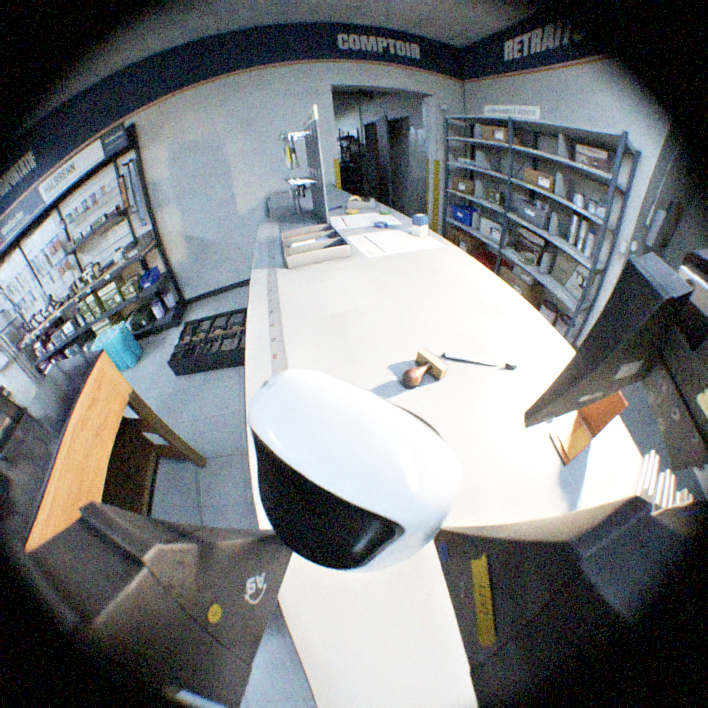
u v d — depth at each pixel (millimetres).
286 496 69
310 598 184
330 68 1081
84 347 1823
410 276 640
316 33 722
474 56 810
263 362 461
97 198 1117
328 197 1508
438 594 173
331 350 469
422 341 468
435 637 123
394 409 52
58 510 209
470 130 1650
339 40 815
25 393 1295
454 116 1416
